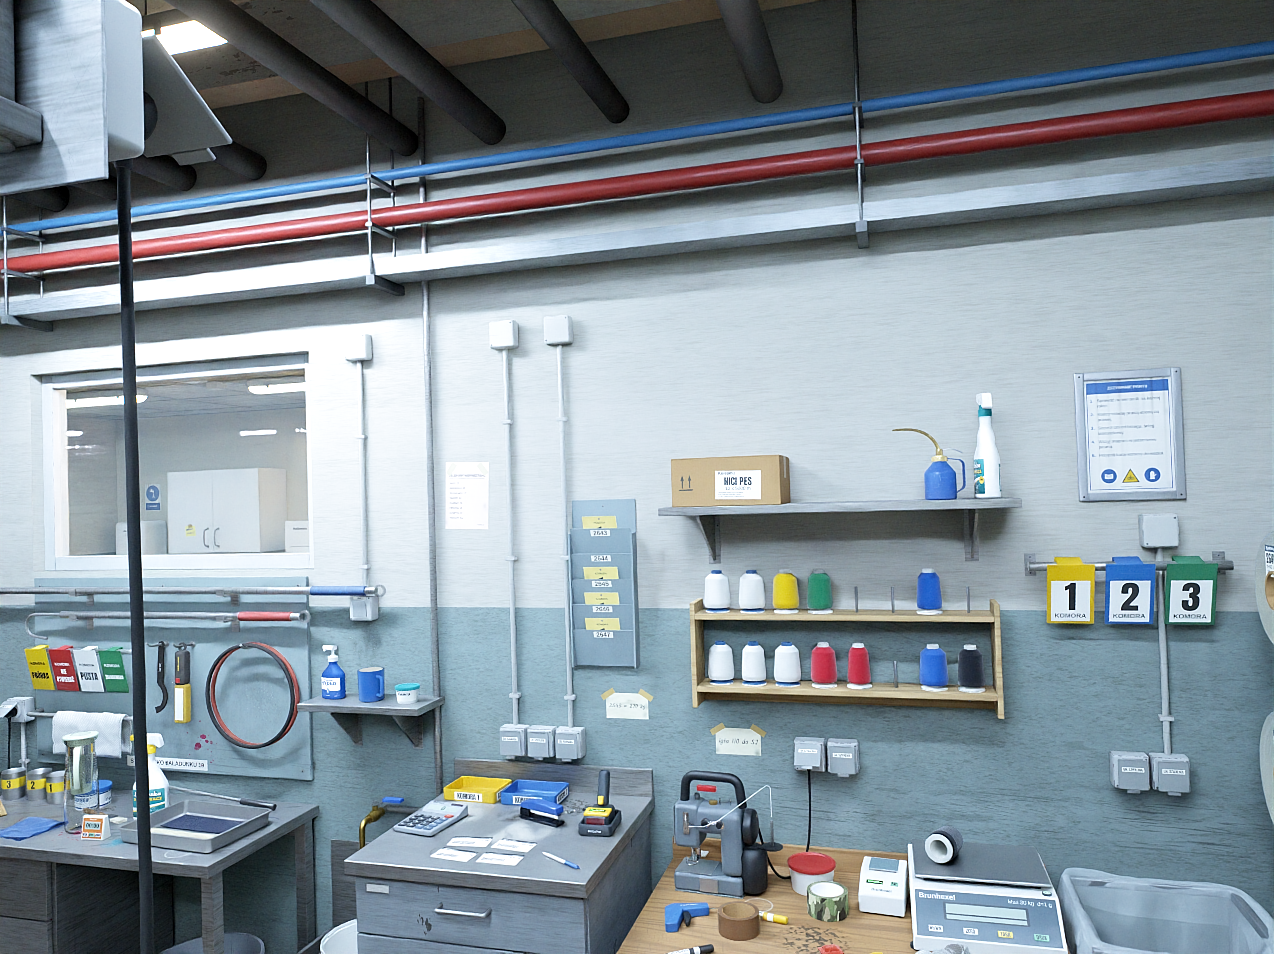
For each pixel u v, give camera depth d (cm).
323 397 296.2
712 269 260.5
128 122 48.3
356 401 292.7
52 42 45.5
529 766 272.5
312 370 297.5
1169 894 226.3
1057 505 234.4
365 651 290.8
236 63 268.9
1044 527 235.2
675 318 263.4
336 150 295.8
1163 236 228.2
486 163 268.4
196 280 291.2
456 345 282.9
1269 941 188.4
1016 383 237.5
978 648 239.4
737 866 233.2
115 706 316.5
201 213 310.5
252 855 302.0
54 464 333.6
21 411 331.9
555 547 273.0
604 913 220.8
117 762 316.0
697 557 260.8
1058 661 234.0
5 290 312.2
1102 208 232.2
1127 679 229.5
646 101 266.5
